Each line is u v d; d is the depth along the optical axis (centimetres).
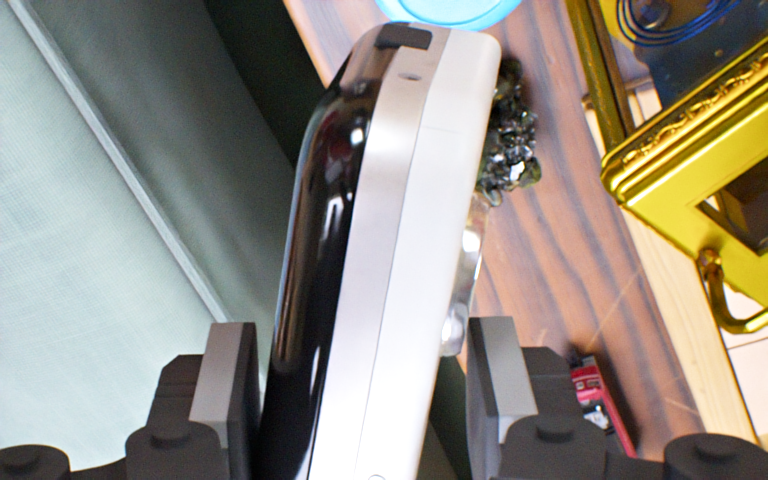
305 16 55.9
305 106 103.1
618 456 18.7
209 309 68.3
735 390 70.4
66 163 60.2
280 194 93.4
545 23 56.3
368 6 55.6
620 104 45.6
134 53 64.9
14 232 61.8
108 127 60.7
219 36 98.0
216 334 22.1
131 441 18.7
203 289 67.1
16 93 57.6
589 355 69.9
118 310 65.5
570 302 67.4
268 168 93.6
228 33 98.2
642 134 43.8
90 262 63.4
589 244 64.8
